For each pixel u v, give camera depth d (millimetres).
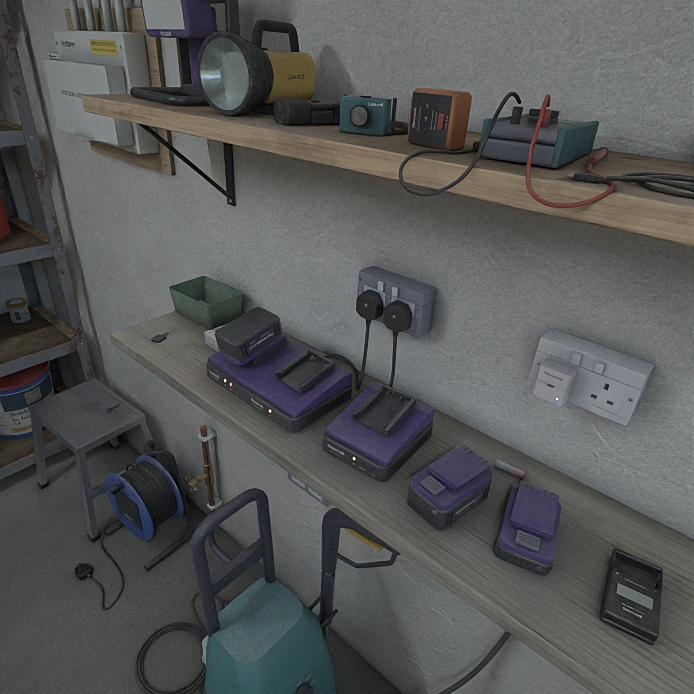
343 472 820
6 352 1913
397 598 1304
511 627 624
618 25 589
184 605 1654
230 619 1090
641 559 676
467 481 729
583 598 646
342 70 860
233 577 1074
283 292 1177
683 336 657
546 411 828
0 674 1448
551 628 609
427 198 837
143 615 1618
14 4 1565
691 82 563
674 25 556
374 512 751
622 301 691
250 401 949
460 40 713
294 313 1177
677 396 687
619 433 759
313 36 875
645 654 587
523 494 735
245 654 1028
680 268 632
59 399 1925
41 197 1733
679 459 714
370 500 771
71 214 1838
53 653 1505
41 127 1748
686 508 731
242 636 1059
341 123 654
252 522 1727
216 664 1052
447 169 512
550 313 765
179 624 1586
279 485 1510
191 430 1797
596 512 772
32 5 1492
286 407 892
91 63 1222
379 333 1017
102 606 1630
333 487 791
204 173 1100
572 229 702
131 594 1678
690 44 553
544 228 727
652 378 700
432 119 562
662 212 402
